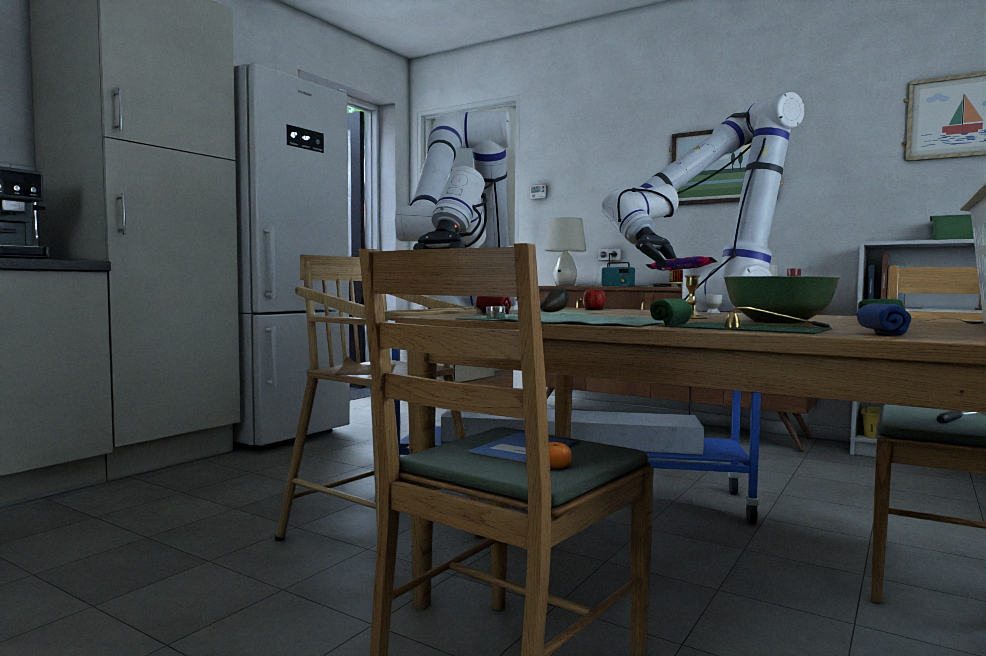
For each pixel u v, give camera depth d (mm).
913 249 3319
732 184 3780
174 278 2882
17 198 2473
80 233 2751
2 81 2815
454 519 1229
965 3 3168
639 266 4119
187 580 1844
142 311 2769
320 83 4425
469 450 1414
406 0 3955
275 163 3172
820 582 1863
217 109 3019
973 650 1522
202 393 3021
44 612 1661
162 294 2839
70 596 1746
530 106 4470
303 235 3336
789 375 1193
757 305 1488
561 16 4174
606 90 4172
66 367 2530
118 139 2667
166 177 2830
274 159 3166
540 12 4115
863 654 1501
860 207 3453
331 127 3461
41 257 2528
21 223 2587
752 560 2008
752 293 1486
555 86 4361
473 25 4332
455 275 1117
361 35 4524
